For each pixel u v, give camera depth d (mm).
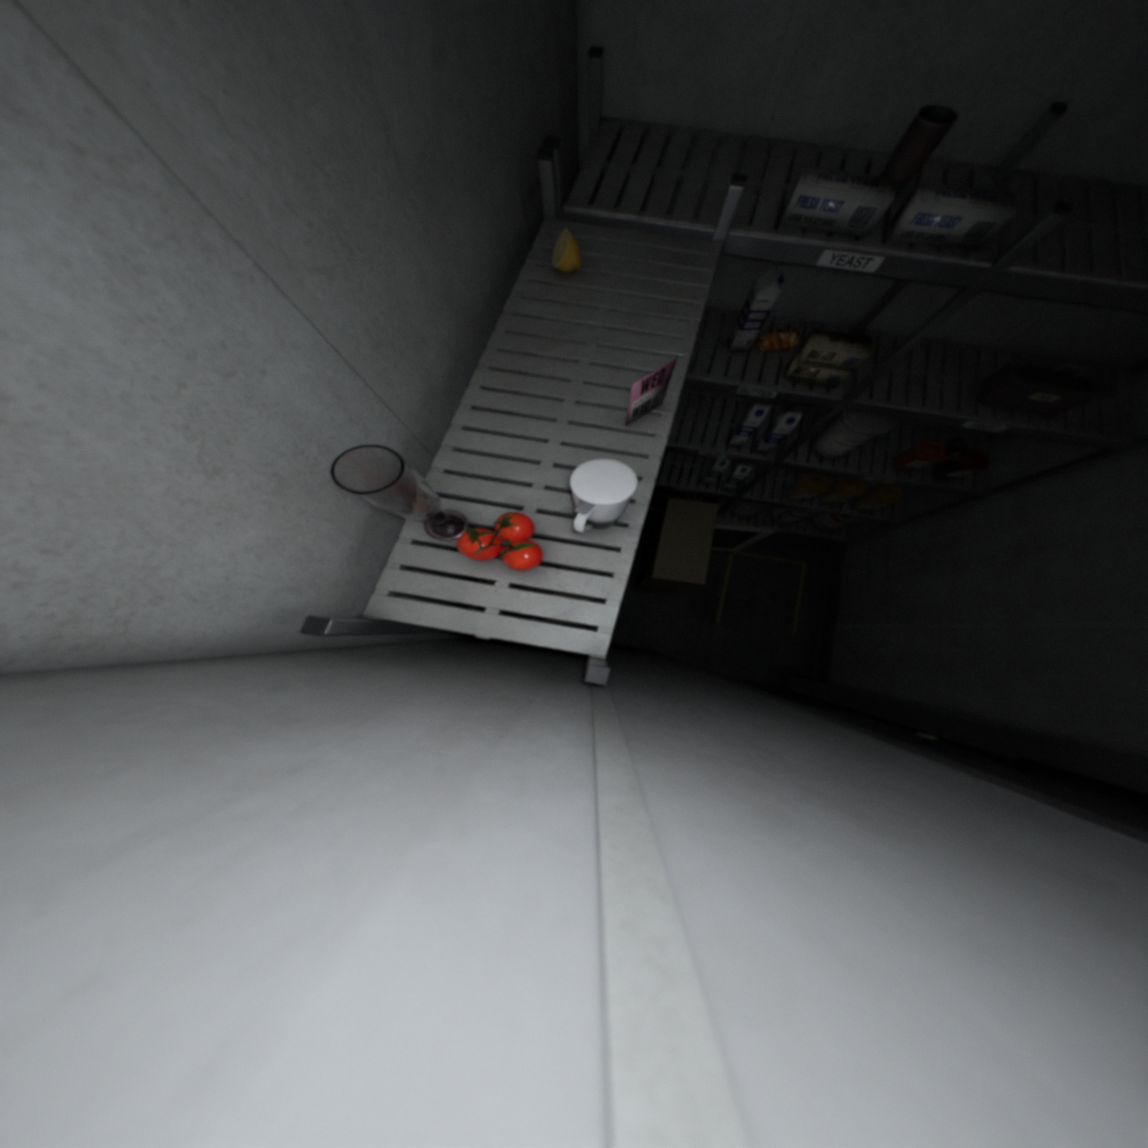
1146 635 912
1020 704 1123
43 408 203
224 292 266
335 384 379
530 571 490
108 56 189
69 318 202
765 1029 85
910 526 1756
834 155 702
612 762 238
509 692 402
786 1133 67
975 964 117
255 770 158
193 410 269
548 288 612
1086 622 1028
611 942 101
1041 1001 107
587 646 467
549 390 562
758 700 714
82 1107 56
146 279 226
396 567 491
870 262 666
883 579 1826
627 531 506
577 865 132
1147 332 980
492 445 537
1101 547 1045
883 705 1425
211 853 109
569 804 176
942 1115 74
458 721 272
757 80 664
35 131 176
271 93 259
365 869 113
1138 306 663
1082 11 546
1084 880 188
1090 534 1078
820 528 2122
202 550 302
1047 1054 91
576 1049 75
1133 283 630
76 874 95
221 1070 63
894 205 670
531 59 542
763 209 664
